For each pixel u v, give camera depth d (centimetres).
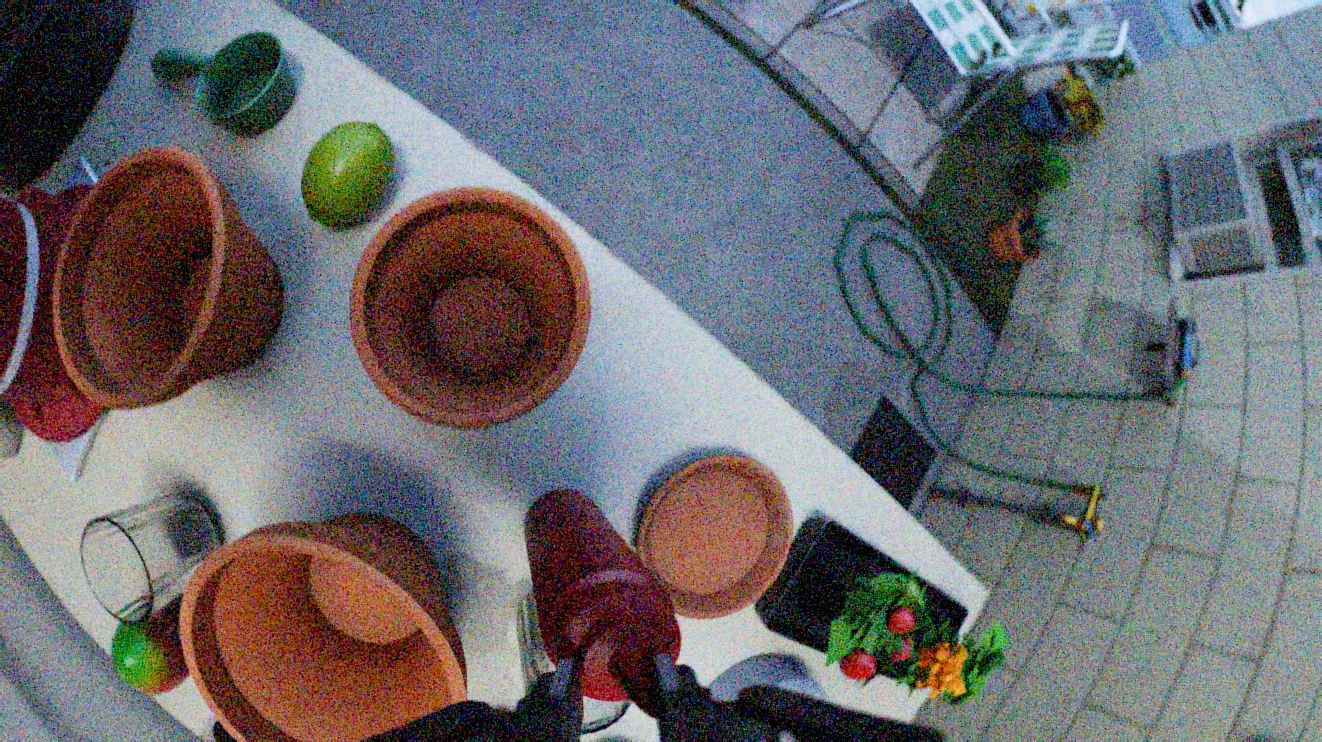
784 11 133.6
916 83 150.3
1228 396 61.4
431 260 25.4
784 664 35.3
